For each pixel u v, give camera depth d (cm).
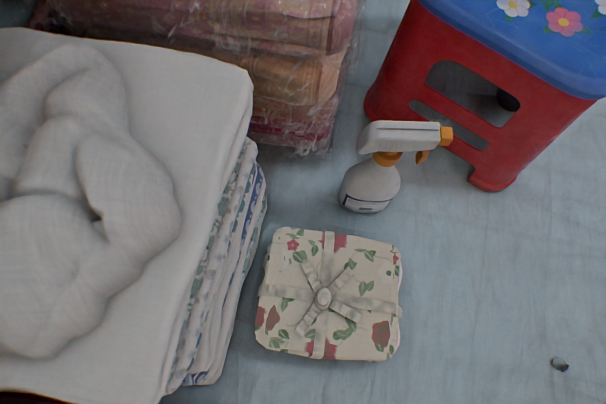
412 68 50.2
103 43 31.8
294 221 58.4
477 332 53.4
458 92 67.1
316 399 50.1
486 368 51.8
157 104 29.8
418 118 56.8
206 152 28.5
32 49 25.6
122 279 23.6
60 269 20.7
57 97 22.9
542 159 63.0
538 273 56.4
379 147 40.0
